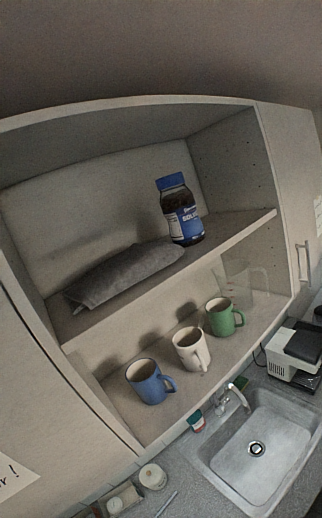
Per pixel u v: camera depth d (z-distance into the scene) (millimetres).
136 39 263
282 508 458
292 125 594
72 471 279
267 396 952
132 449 365
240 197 644
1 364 221
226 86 583
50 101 361
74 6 160
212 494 583
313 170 711
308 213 688
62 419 269
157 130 481
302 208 652
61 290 519
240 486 675
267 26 278
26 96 304
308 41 336
